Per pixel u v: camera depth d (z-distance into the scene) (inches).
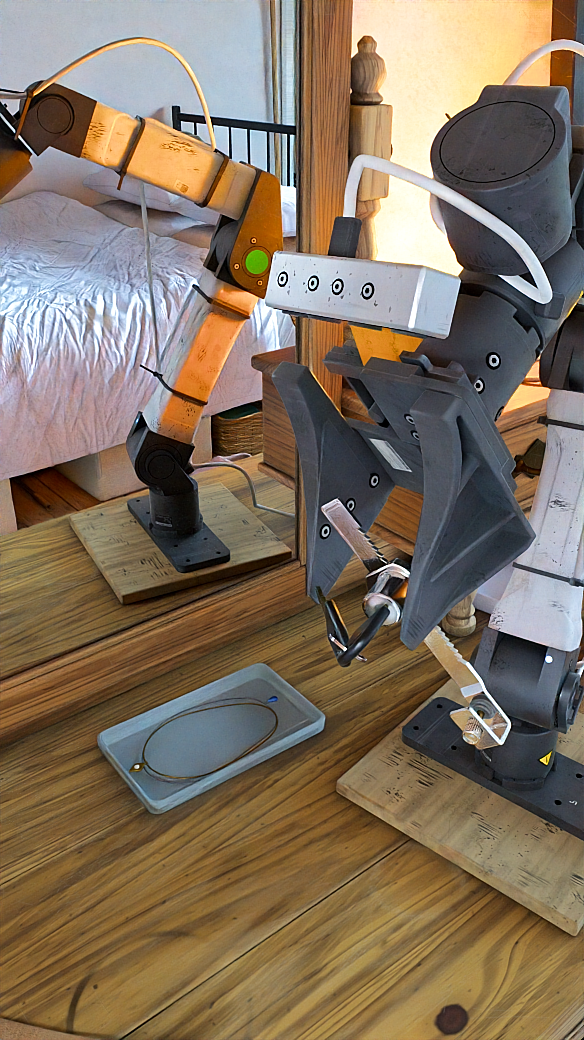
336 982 24.95
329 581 18.67
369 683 36.45
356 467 18.44
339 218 15.33
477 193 14.77
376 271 14.25
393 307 13.98
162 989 24.76
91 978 25.04
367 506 18.97
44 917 26.77
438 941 26.08
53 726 34.16
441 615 16.89
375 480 18.92
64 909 27.02
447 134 15.56
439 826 29.11
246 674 36.95
